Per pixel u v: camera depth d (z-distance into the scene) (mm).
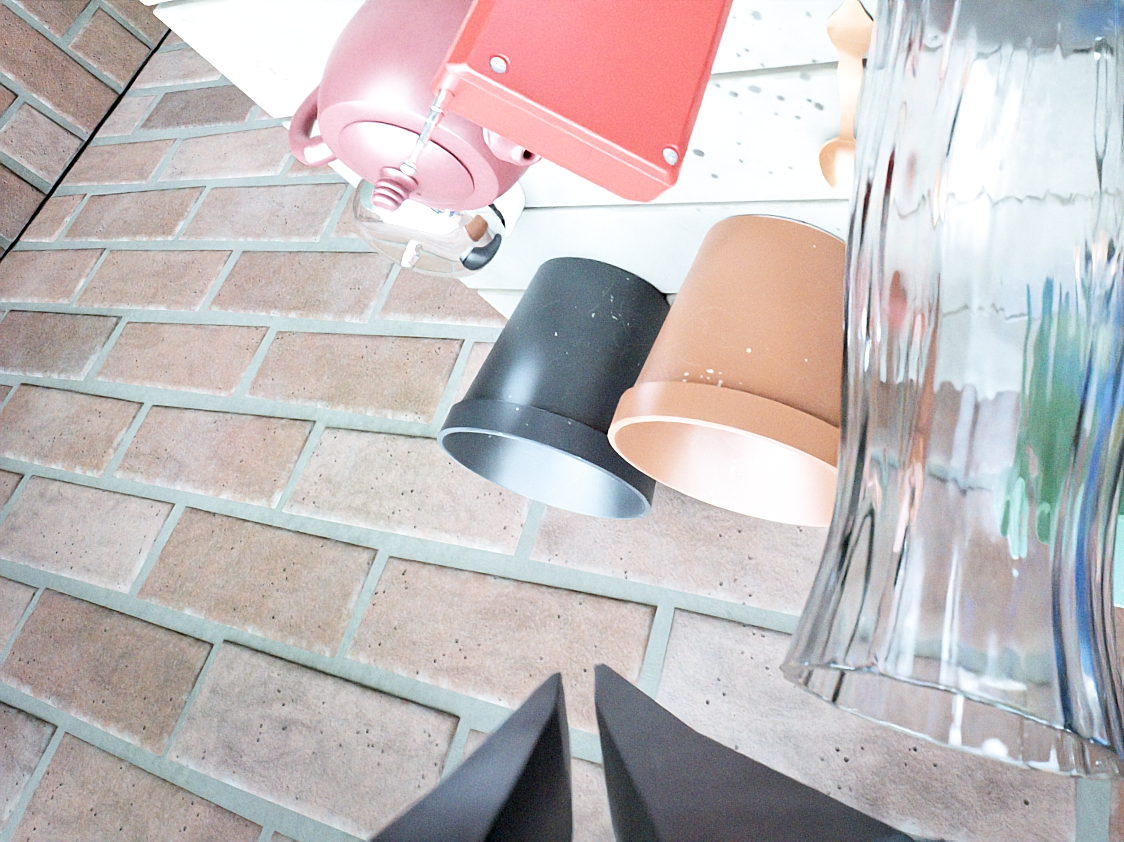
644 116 254
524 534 662
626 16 266
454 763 586
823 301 464
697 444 510
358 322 868
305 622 693
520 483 597
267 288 955
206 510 808
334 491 755
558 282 579
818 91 410
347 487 751
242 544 765
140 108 1332
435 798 123
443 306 829
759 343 442
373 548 710
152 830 646
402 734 608
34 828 688
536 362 540
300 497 766
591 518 646
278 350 891
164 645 736
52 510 891
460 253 518
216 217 1076
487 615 634
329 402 820
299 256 964
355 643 665
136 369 968
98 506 866
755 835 102
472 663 618
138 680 726
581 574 626
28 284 1165
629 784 122
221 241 1045
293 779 622
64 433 952
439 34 396
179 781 661
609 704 146
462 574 662
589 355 544
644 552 615
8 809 706
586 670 583
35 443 963
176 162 1194
